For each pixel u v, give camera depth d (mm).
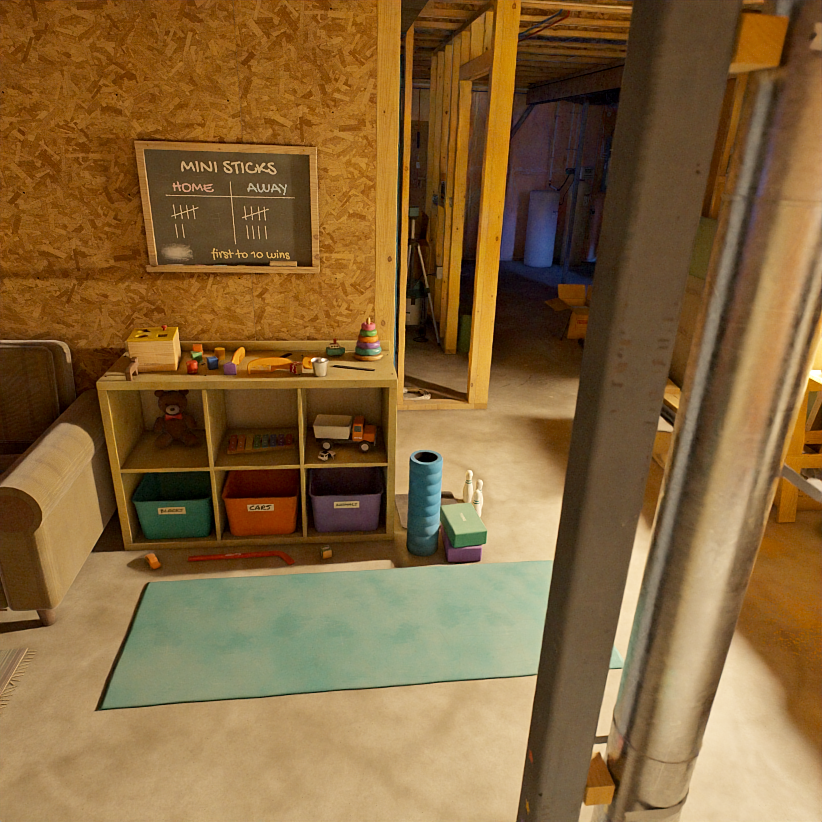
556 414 4220
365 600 2447
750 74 625
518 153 9166
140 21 2313
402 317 3948
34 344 2601
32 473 2098
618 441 717
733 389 688
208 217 2595
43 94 2365
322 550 2676
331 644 2229
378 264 2759
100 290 2662
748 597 2549
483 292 3947
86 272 2628
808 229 611
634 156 609
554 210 8983
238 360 2618
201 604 2395
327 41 2409
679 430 761
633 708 899
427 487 2592
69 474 2259
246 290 2735
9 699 1971
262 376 2510
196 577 2546
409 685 2078
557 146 9182
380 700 2019
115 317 2712
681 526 773
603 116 9035
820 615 2464
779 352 659
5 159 2433
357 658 2173
